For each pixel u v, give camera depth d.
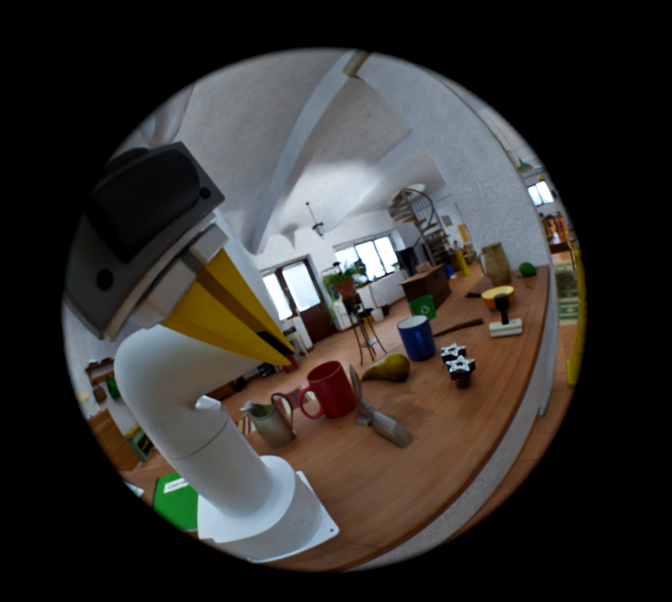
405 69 0.401
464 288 3.864
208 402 0.146
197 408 0.124
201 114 0.827
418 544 0.176
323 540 0.106
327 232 4.918
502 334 0.308
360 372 0.485
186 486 0.209
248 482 0.119
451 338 0.428
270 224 3.034
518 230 0.538
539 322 0.256
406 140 2.177
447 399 0.254
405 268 5.817
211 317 0.073
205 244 0.069
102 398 1.403
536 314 0.284
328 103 1.041
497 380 0.222
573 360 0.494
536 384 0.415
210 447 0.110
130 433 1.557
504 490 0.339
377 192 4.161
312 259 4.746
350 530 0.116
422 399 0.285
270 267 4.437
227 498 0.101
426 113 0.579
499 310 0.304
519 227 0.527
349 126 1.736
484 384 0.234
